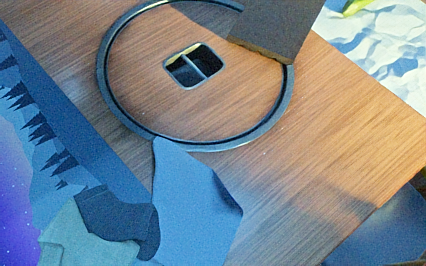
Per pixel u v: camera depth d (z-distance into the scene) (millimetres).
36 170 421
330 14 519
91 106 458
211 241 385
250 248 384
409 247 665
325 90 467
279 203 404
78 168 421
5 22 518
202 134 442
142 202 404
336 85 470
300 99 461
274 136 439
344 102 459
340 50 493
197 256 378
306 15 494
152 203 373
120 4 532
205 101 462
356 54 489
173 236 380
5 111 455
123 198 406
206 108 458
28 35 508
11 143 436
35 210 401
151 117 452
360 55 489
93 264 375
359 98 461
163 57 492
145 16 523
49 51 496
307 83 472
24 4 533
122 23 516
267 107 458
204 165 422
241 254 381
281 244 385
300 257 379
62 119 449
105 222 383
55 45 501
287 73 478
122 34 509
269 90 469
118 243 383
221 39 505
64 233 389
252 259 379
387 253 659
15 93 466
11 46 498
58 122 447
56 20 520
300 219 396
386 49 492
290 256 380
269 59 490
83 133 441
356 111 453
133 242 372
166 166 401
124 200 405
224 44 501
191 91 468
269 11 498
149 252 369
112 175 418
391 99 460
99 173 419
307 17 492
